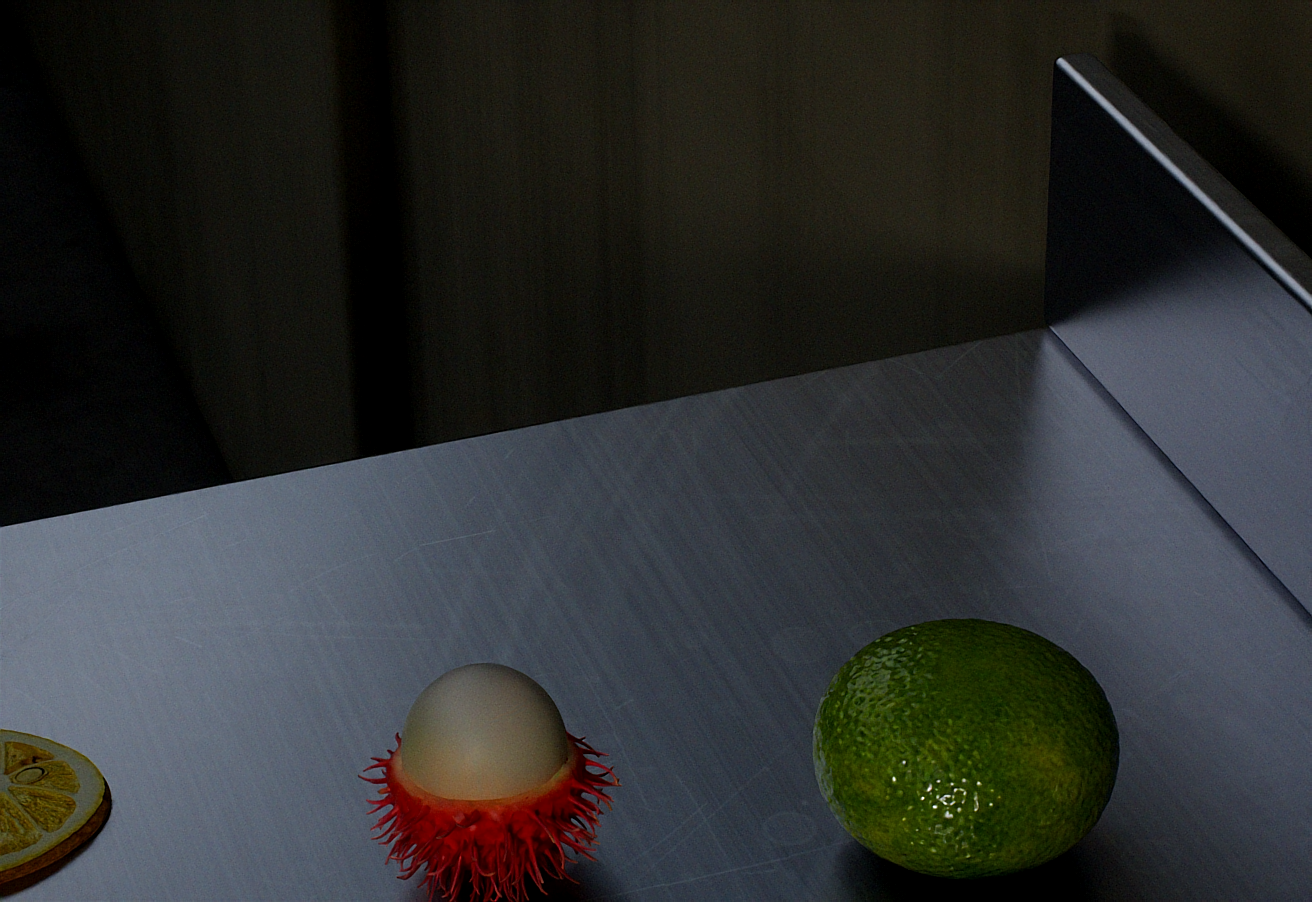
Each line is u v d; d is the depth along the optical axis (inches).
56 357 108.28
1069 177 38.53
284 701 34.28
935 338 48.44
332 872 32.08
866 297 50.67
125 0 104.23
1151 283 37.07
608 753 33.48
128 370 107.55
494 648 34.95
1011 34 44.16
